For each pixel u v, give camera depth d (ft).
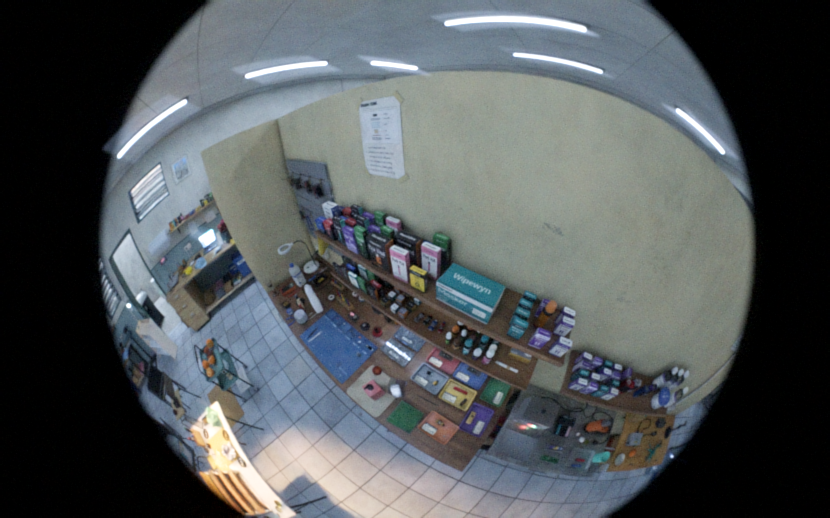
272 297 4.745
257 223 4.140
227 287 7.201
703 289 0.562
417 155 2.024
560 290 1.821
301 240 5.537
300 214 4.729
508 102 1.249
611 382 1.375
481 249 2.194
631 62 1.890
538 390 2.928
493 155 1.579
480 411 2.771
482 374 3.370
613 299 1.444
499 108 1.318
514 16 2.414
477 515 1.618
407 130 1.916
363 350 3.807
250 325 6.548
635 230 1.074
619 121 0.800
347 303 4.596
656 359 1.155
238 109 5.838
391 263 2.407
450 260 2.576
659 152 0.668
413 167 2.140
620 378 1.452
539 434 2.184
